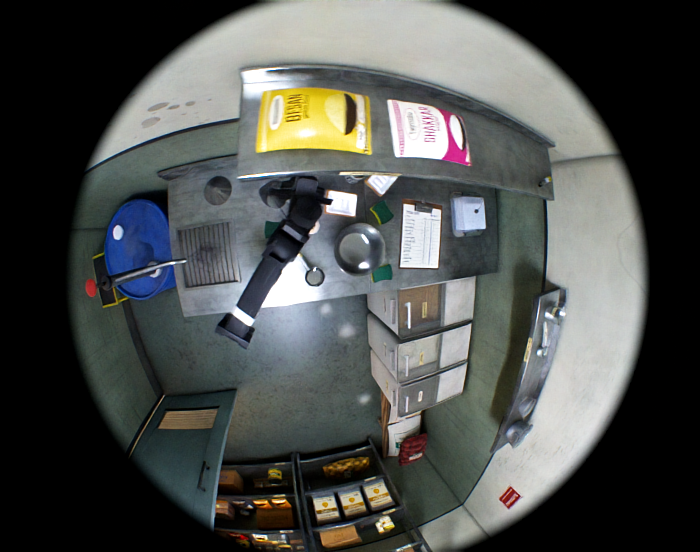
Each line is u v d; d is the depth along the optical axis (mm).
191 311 762
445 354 1404
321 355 1882
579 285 684
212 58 195
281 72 279
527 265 983
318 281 888
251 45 198
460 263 1095
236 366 1676
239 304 440
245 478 1699
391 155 394
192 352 1539
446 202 1012
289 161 345
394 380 1427
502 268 1164
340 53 261
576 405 626
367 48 250
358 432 2175
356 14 166
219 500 1190
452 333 1387
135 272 465
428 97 392
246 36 173
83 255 724
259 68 255
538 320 748
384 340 1484
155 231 721
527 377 819
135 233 683
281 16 151
